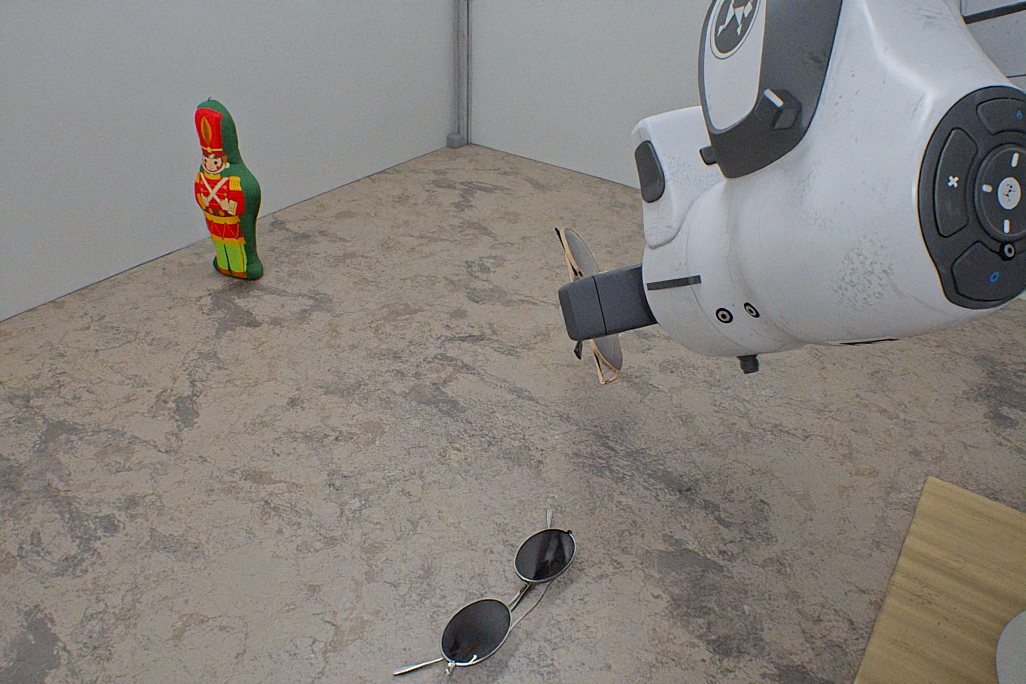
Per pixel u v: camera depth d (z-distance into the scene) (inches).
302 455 21.29
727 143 11.76
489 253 32.54
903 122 9.07
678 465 21.48
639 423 23.04
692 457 21.79
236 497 19.80
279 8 31.72
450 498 20.08
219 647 15.99
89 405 22.81
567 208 37.04
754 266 11.52
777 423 23.25
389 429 22.40
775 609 17.34
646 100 37.12
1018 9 10.43
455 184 39.25
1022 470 21.68
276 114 33.61
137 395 23.33
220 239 28.84
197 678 15.35
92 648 15.79
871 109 9.63
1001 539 18.82
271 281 29.82
